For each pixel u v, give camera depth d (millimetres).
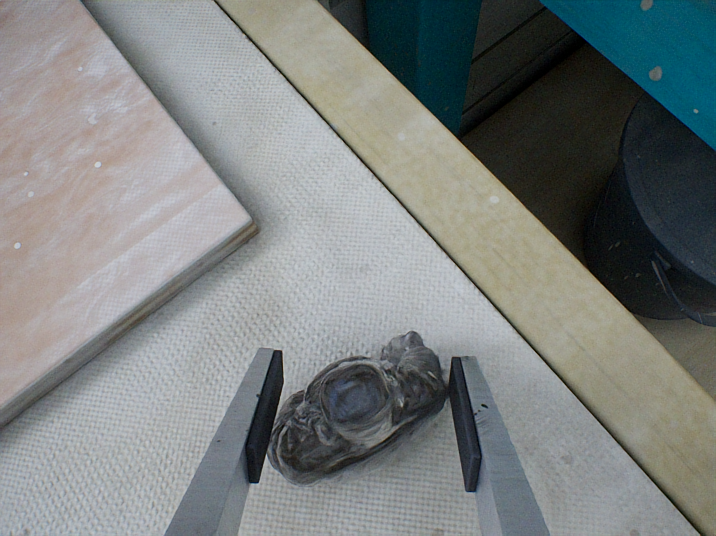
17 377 148
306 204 171
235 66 189
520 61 801
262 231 169
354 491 145
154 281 154
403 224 166
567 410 147
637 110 554
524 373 151
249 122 181
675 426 145
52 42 183
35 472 152
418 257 163
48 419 156
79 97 175
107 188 164
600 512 139
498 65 760
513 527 85
